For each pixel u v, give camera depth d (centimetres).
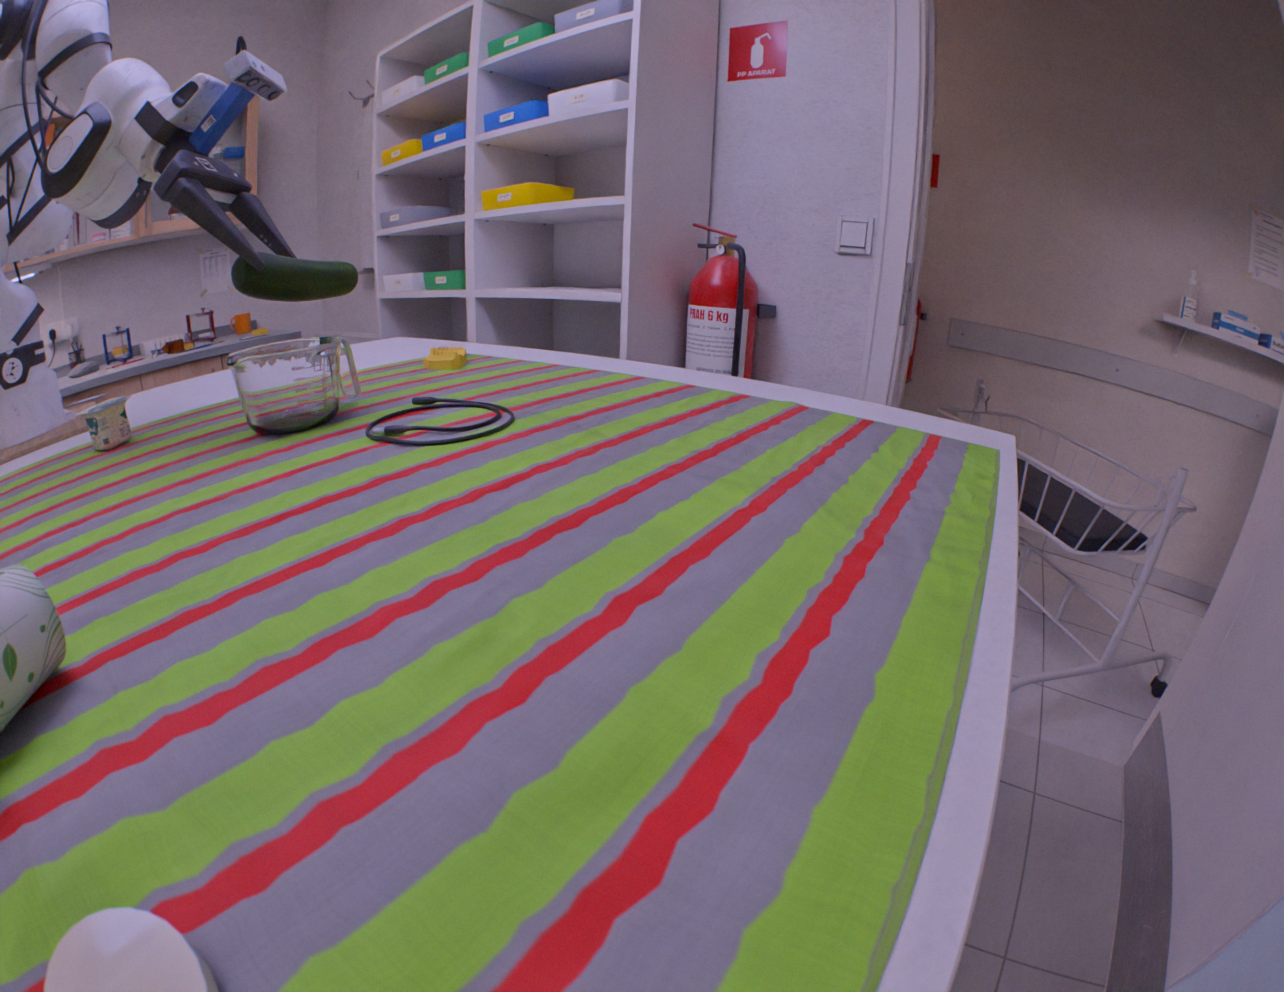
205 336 186.7
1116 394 179.3
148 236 148.8
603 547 30.5
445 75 114.4
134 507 32.3
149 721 15.2
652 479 40.2
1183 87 111.1
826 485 40.8
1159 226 144.7
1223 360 146.2
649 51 88.0
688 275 123.4
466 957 10.8
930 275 208.0
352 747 16.5
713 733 18.5
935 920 11.8
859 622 24.8
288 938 10.1
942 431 59.4
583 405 59.9
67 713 14.4
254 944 9.6
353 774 15.5
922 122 89.5
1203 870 50.3
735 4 97.4
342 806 14.3
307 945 10.1
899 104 89.5
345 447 45.2
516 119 108.5
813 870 13.6
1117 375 175.4
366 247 192.5
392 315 165.4
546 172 137.5
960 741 18.0
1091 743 115.2
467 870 13.1
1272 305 123.9
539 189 114.4
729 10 98.9
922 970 10.5
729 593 26.8
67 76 25.6
